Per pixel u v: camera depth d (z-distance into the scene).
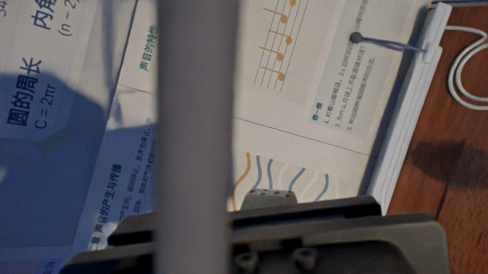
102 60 0.398
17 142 0.373
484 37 0.380
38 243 0.407
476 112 0.376
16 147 0.373
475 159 0.367
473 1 0.385
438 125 0.400
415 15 0.386
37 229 0.403
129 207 0.373
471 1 0.387
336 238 0.108
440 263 0.108
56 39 0.369
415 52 0.387
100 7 0.385
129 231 0.129
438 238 0.107
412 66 0.385
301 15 0.371
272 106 0.379
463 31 0.398
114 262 0.112
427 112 0.410
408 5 0.383
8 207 0.383
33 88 0.368
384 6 0.381
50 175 0.396
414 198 0.406
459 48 0.398
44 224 0.405
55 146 0.391
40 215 0.401
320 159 0.392
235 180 0.384
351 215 0.125
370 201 0.125
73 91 0.388
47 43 0.366
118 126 0.362
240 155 0.381
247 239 0.110
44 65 0.369
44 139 0.384
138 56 0.357
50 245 0.414
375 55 0.386
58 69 0.376
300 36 0.374
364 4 0.378
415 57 0.384
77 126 0.399
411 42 0.389
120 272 0.111
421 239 0.107
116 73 0.409
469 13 0.397
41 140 0.382
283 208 0.129
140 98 0.362
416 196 0.404
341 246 0.107
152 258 0.111
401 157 0.413
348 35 0.380
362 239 0.108
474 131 0.375
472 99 0.378
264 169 0.386
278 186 0.390
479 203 0.359
